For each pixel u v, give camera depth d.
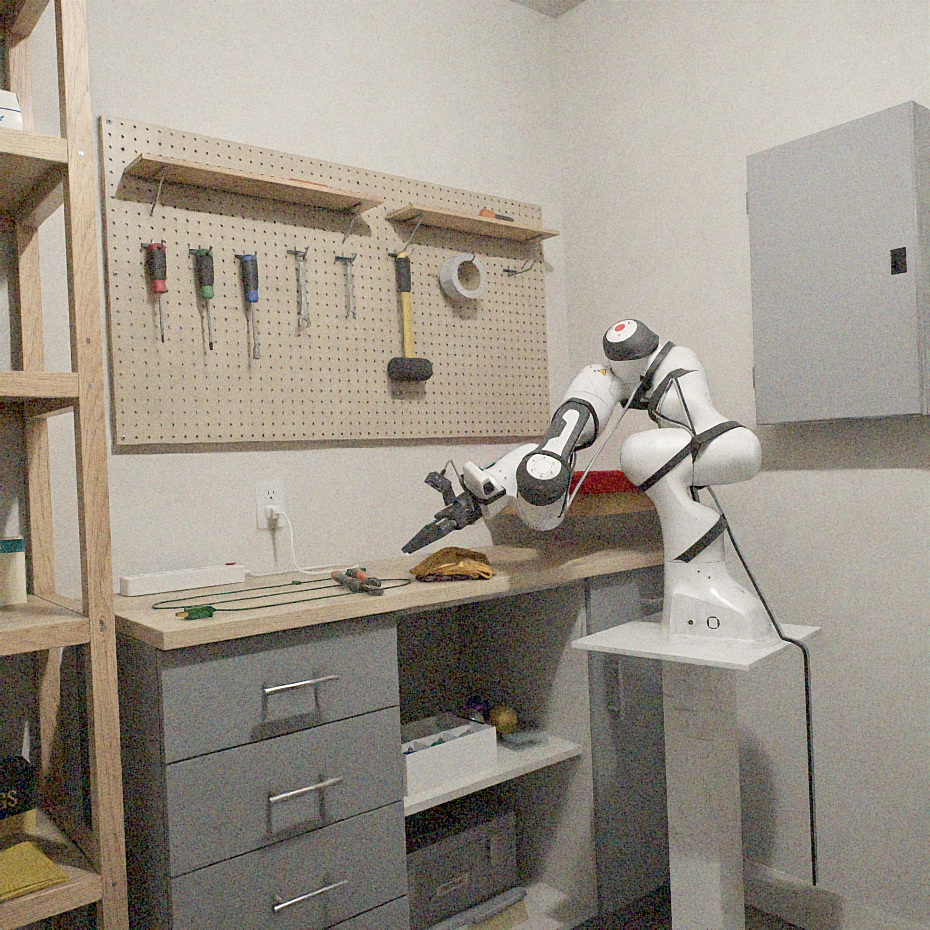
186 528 1.837
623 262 2.396
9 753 1.618
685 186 2.226
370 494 2.129
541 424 2.465
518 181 2.461
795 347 1.899
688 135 2.213
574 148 2.522
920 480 1.800
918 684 1.819
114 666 1.353
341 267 2.059
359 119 2.129
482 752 1.812
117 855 1.351
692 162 2.207
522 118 2.475
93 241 1.345
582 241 2.512
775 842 2.097
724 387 2.159
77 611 1.403
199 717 1.356
